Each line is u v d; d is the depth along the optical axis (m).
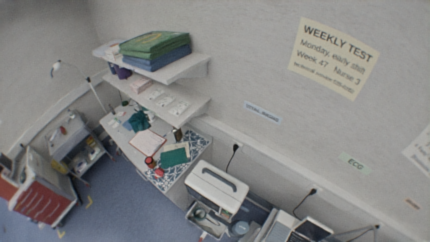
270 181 1.106
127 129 1.302
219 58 0.684
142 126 1.301
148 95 0.917
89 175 1.874
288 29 0.412
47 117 1.193
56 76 1.154
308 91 0.516
